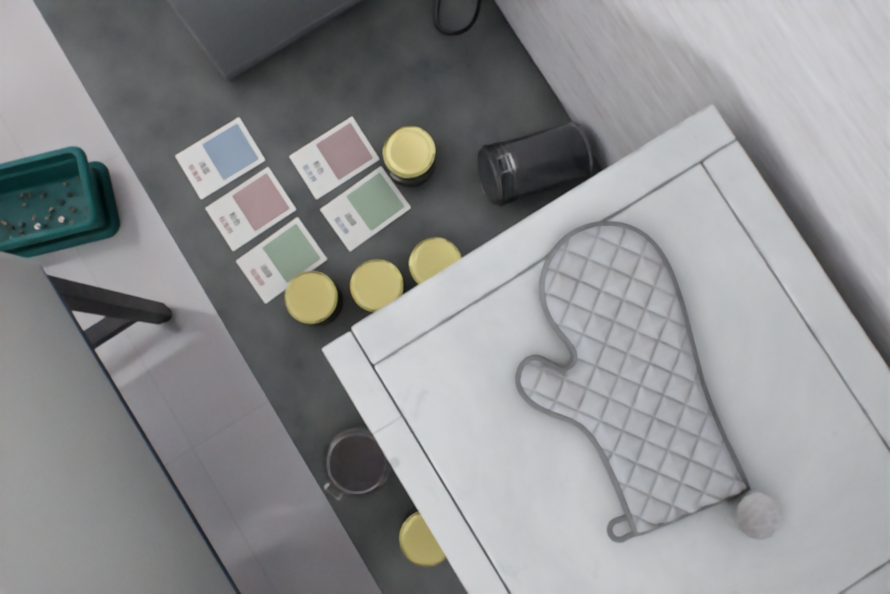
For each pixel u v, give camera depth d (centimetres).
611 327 83.4
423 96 150.1
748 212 87.1
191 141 149.6
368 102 150.0
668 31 97.9
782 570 83.8
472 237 147.7
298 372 145.7
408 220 148.0
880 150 74.1
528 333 86.1
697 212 87.2
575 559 84.0
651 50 104.8
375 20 151.4
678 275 86.6
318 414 145.0
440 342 86.1
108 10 151.9
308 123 149.8
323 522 226.6
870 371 85.5
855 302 93.3
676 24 95.2
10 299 135.5
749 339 85.9
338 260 147.5
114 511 125.4
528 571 83.9
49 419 123.5
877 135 73.3
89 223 218.0
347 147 149.0
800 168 88.1
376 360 86.0
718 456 82.2
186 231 148.1
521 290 86.5
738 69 88.3
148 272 233.2
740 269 86.6
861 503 84.3
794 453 84.8
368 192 148.2
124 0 152.0
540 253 86.9
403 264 147.3
